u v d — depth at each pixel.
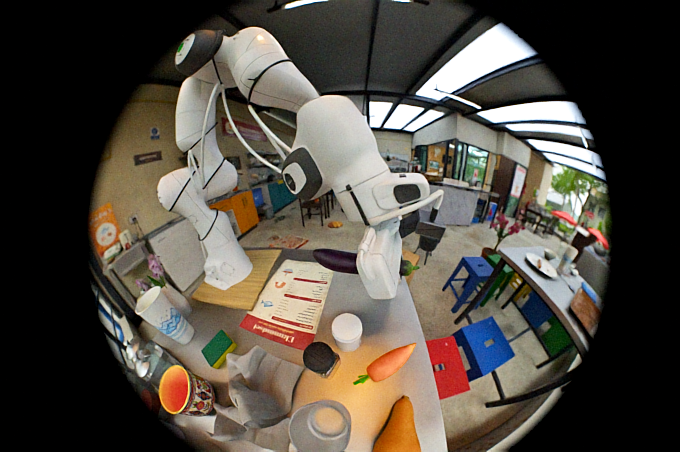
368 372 0.170
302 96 0.168
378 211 0.166
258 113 2.452
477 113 1.936
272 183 3.060
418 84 1.717
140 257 0.438
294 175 0.179
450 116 2.699
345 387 0.162
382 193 0.152
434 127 3.727
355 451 0.061
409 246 1.928
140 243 0.440
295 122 4.310
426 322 0.906
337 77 1.739
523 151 2.168
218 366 0.142
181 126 0.112
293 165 0.166
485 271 0.753
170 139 0.709
